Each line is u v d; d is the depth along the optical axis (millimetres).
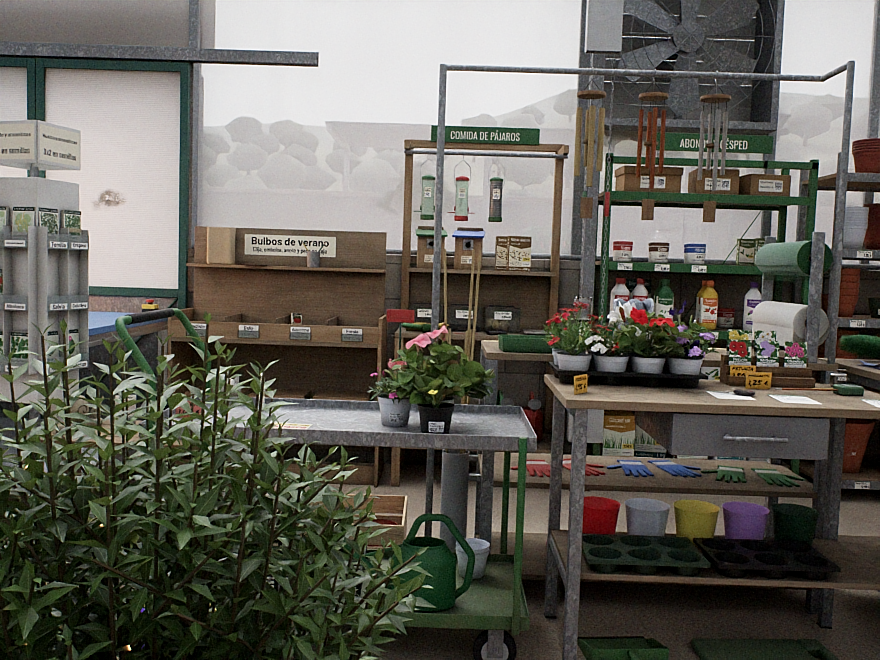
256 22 4697
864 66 4670
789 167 4211
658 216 4744
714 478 2954
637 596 2930
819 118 4693
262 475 520
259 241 4531
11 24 4714
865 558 2813
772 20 4553
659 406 2210
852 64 2703
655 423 2405
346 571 550
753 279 4663
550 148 4569
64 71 4589
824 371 2783
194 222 4729
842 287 4271
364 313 4552
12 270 2397
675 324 2644
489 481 2813
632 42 4822
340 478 567
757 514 2538
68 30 4713
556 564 2709
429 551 2362
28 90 4579
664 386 2528
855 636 2660
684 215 4741
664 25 4552
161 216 4639
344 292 4546
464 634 2581
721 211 4737
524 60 4691
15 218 2378
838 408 2208
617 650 2384
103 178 4628
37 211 2364
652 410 2211
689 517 2556
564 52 4685
